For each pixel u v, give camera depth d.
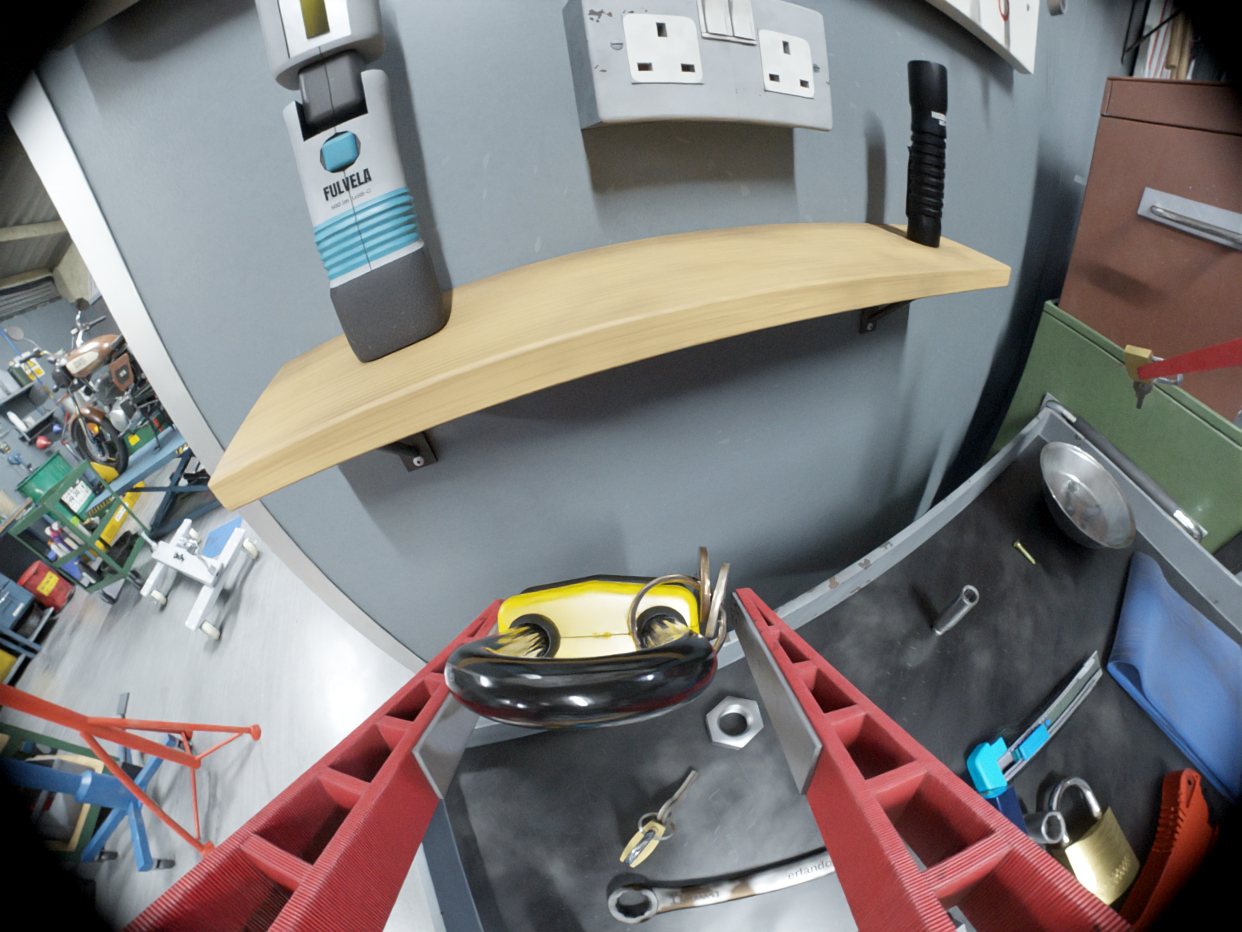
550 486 0.320
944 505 0.250
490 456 0.283
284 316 0.167
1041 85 0.186
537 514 0.333
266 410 0.134
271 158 0.111
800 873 0.115
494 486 0.300
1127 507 0.182
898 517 0.688
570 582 0.114
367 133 0.090
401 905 0.422
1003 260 0.364
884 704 0.188
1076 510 0.228
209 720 0.704
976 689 0.169
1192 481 0.154
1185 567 0.126
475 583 0.358
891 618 0.232
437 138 0.150
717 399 0.327
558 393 0.274
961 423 0.580
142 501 1.946
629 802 0.171
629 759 0.194
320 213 0.099
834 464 0.457
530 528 0.340
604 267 0.184
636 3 0.101
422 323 0.144
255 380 0.177
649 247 0.206
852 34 0.152
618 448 0.321
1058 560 0.212
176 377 0.140
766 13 0.112
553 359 0.133
